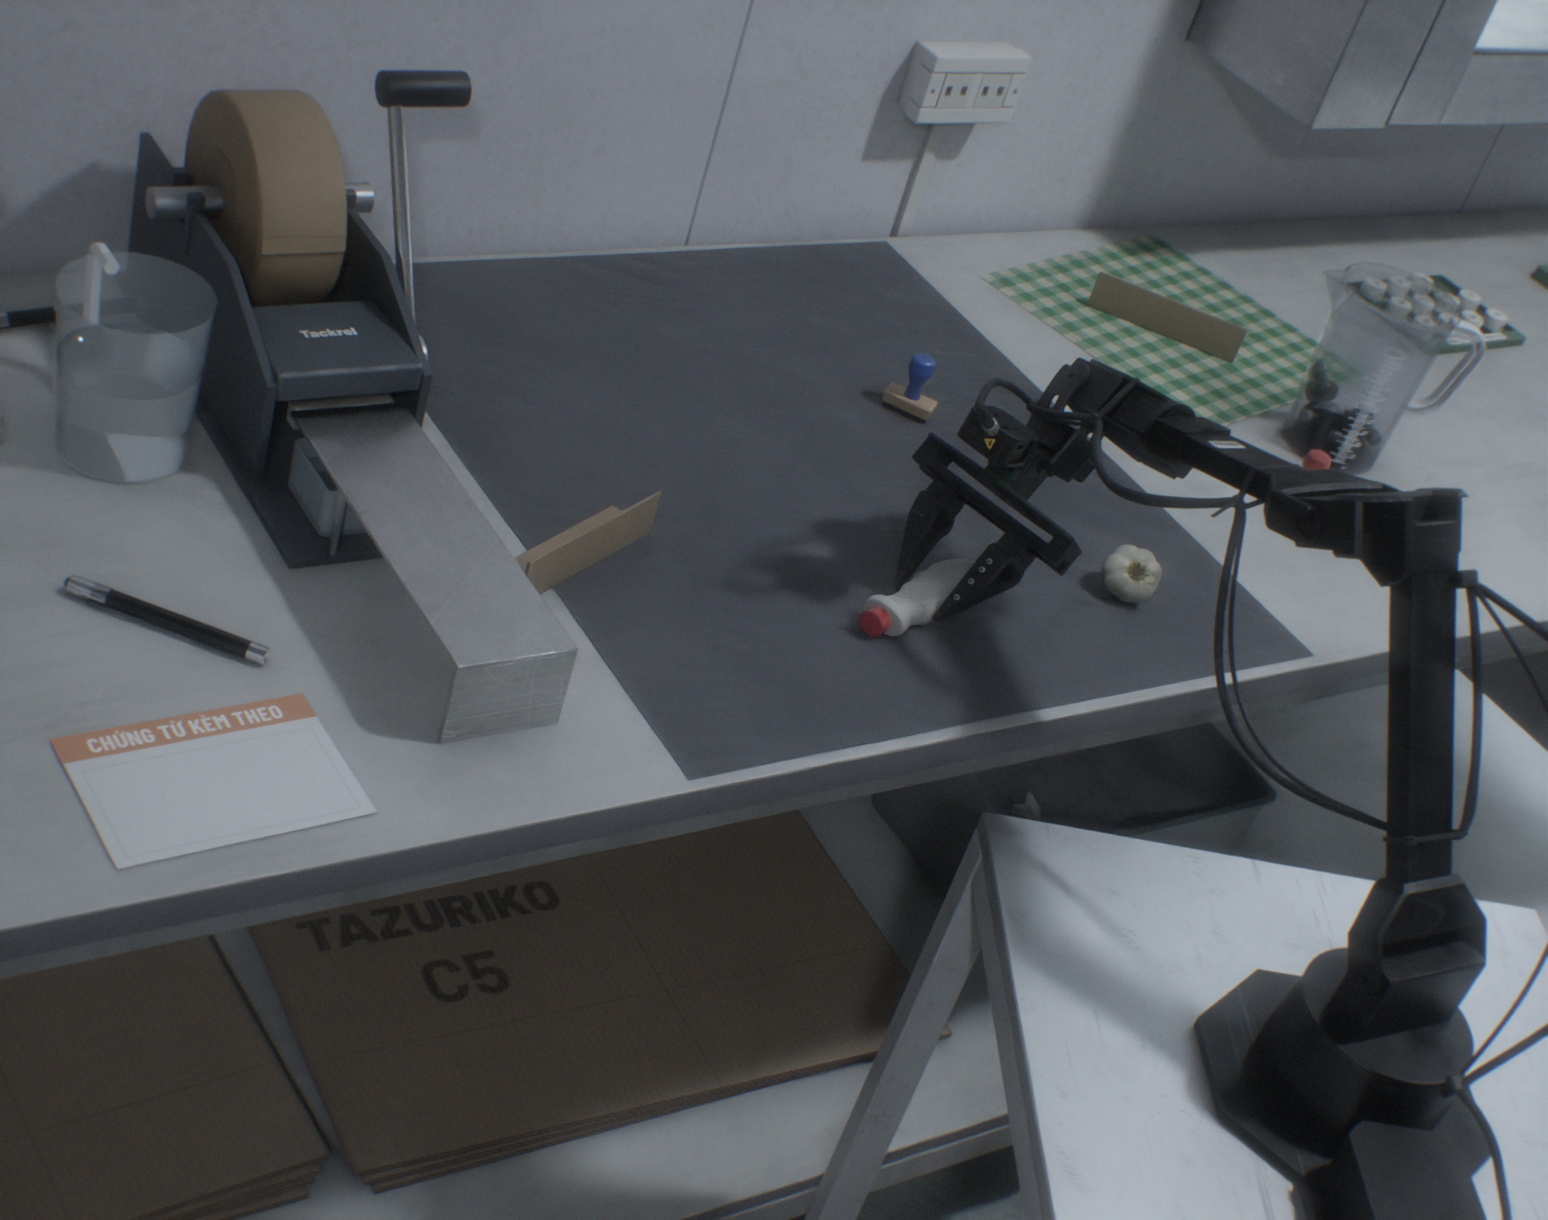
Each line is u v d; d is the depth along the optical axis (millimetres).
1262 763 1557
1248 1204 1439
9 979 1915
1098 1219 1396
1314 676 1836
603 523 1649
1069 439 1689
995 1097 2152
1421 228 2670
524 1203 1908
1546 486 2203
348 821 1389
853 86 2125
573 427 1821
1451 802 1458
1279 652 1828
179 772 1382
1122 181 2408
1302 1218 1442
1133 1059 1518
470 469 1733
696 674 1599
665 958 2152
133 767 1375
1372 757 2788
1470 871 2650
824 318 2086
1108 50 2268
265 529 1605
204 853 1335
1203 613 1845
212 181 1707
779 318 2063
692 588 1683
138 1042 1898
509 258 2022
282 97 1685
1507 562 2055
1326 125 2202
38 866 1293
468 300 1940
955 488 1719
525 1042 2022
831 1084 2110
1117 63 2287
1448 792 1456
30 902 1270
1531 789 2824
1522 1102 1587
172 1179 1798
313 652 1510
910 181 2243
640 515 1693
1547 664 2418
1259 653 1818
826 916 2259
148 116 1769
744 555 1737
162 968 1969
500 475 1737
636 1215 1929
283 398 1602
